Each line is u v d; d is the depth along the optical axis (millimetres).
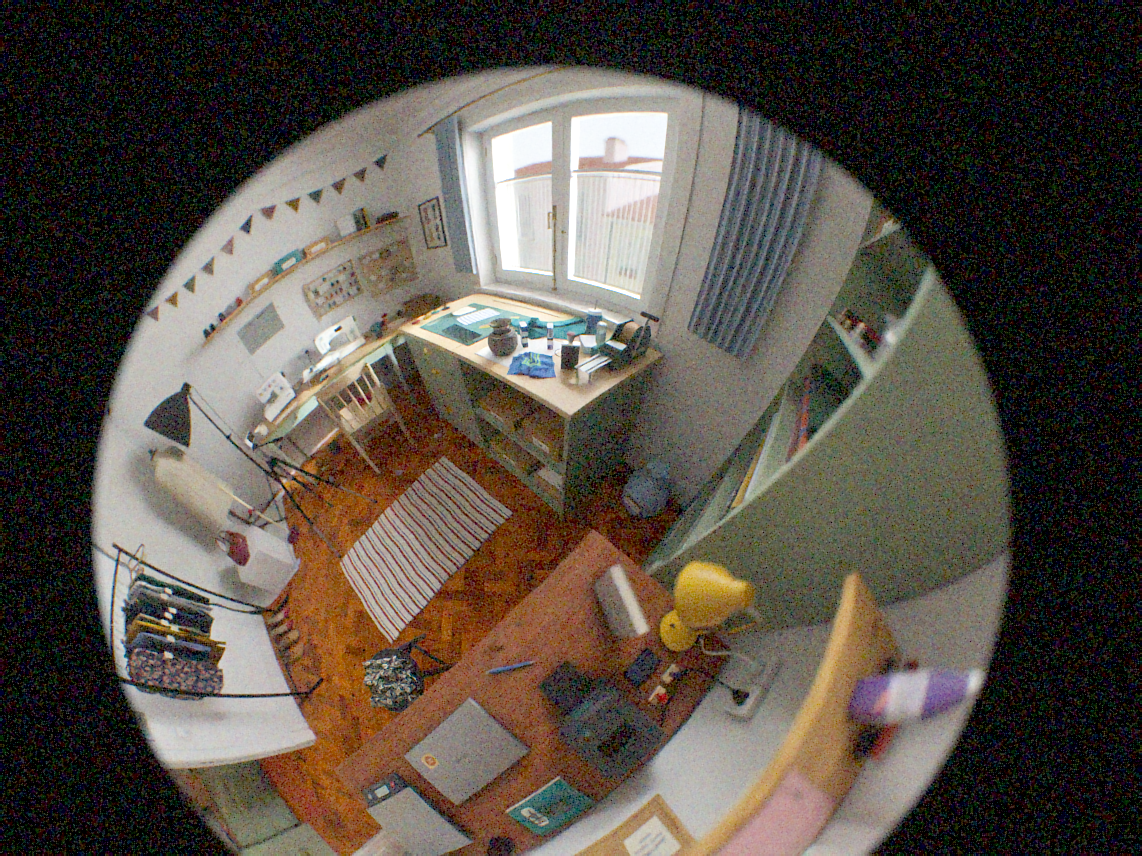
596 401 846
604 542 772
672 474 1544
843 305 250
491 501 1666
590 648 648
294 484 1794
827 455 213
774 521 355
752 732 327
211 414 737
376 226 767
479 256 1120
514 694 596
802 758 97
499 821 410
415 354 1369
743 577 509
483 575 1481
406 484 1746
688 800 287
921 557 107
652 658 620
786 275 328
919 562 111
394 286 1462
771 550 396
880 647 124
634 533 1588
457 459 1828
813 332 429
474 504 1664
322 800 645
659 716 559
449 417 1801
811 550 313
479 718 545
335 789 743
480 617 1381
